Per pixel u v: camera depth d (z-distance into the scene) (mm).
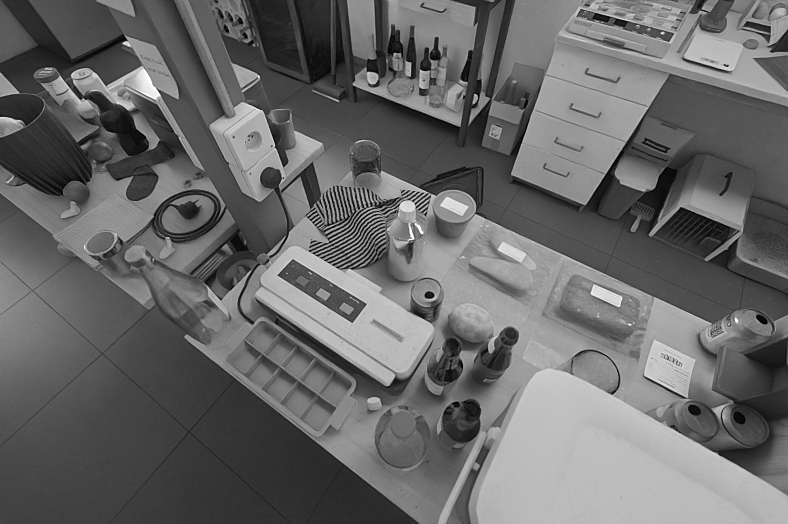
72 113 1146
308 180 1200
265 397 685
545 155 1957
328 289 759
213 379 1630
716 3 1479
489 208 2147
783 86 1282
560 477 396
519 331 788
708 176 1867
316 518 1351
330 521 1346
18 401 1589
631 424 421
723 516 376
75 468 1448
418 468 651
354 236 925
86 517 1361
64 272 1943
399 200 972
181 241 923
